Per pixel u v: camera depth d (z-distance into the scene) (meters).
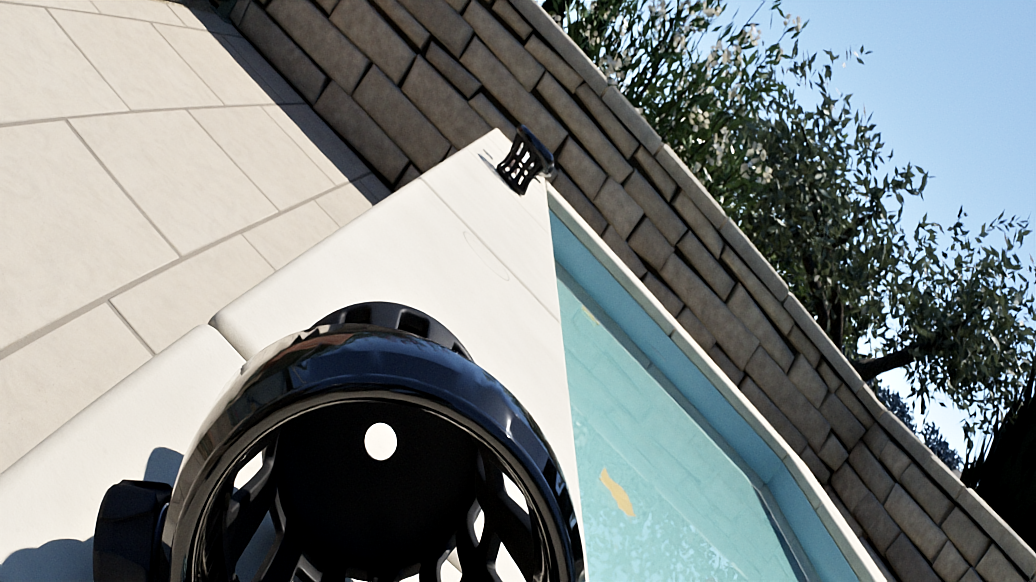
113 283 1.118
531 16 2.974
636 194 3.123
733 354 3.248
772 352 3.249
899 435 3.068
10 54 1.274
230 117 2.167
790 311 3.191
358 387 0.139
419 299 0.542
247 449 0.137
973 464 5.231
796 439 3.322
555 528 0.153
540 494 0.151
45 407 0.810
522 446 0.150
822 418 3.307
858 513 3.048
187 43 2.323
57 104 1.325
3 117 1.118
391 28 3.020
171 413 0.233
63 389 0.861
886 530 2.820
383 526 0.251
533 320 0.797
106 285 1.098
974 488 5.235
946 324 5.779
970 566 2.355
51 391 0.838
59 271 1.010
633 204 3.131
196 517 0.136
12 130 1.124
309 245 1.967
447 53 3.080
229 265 1.511
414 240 0.649
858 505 3.078
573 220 2.419
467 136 3.084
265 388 0.138
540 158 1.536
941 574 2.411
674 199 3.159
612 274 2.453
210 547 0.157
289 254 1.816
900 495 2.863
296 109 2.862
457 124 3.075
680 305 3.217
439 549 0.247
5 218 0.963
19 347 0.833
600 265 2.446
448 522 0.253
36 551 0.149
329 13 3.008
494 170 1.549
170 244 1.367
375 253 0.537
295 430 0.238
